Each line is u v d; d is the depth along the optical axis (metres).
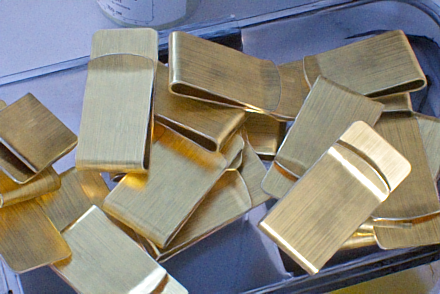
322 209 0.408
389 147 0.404
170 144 0.426
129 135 0.415
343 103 0.431
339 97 0.432
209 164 0.424
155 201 0.414
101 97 0.423
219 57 0.435
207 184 0.420
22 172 0.403
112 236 0.414
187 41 0.432
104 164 0.416
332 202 0.408
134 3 0.709
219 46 0.439
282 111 0.434
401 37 0.452
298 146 0.424
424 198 0.421
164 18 0.724
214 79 0.427
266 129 0.441
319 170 0.407
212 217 0.425
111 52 0.427
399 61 0.445
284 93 0.440
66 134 0.435
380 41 0.453
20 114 0.425
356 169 0.406
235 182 0.429
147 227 0.408
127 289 0.404
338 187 0.407
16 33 0.736
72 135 0.437
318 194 0.408
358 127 0.404
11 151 0.404
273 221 0.409
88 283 0.406
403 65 0.444
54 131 0.431
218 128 0.420
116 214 0.412
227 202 0.427
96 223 0.417
